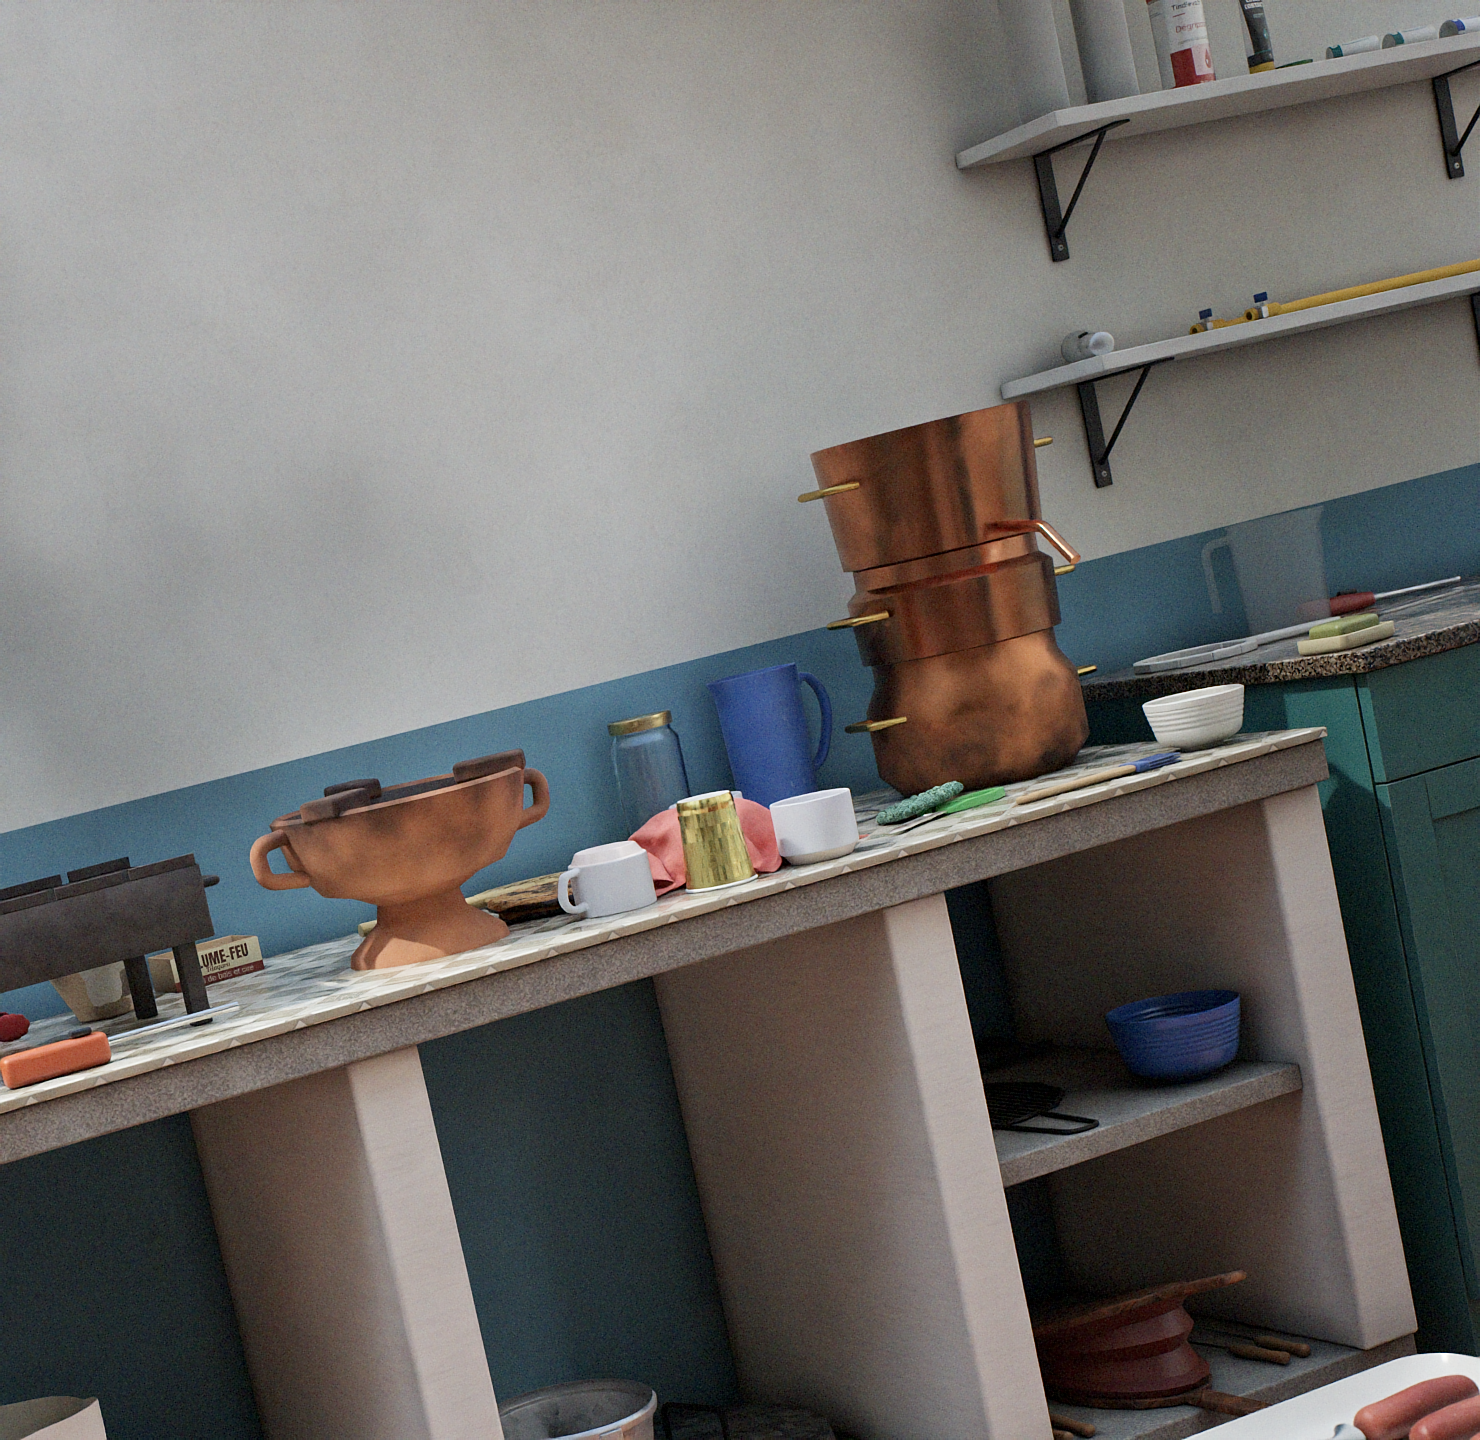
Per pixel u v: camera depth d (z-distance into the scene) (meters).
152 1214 3.152
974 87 3.469
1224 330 3.356
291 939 3.199
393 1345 2.723
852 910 2.805
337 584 3.206
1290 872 3.005
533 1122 3.306
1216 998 3.121
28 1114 2.527
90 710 3.113
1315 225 3.644
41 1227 3.110
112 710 3.121
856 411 3.425
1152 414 3.568
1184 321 3.581
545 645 3.295
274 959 3.148
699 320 3.351
